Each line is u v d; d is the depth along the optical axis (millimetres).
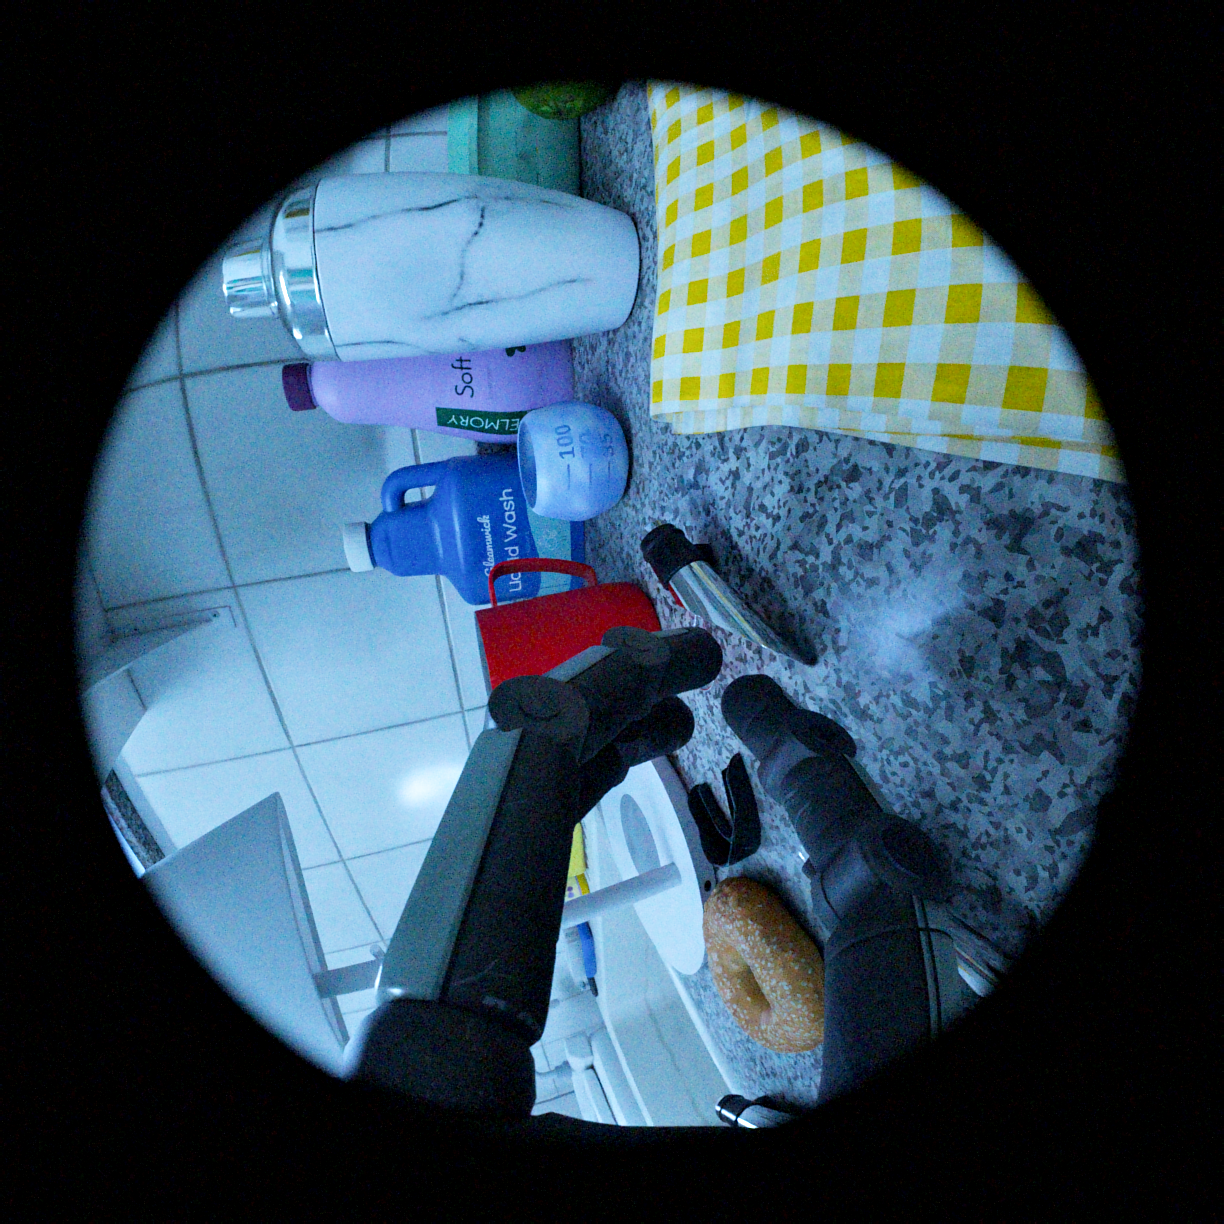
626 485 297
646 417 255
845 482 140
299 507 425
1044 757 95
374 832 595
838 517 145
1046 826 95
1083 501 80
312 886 592
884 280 106
